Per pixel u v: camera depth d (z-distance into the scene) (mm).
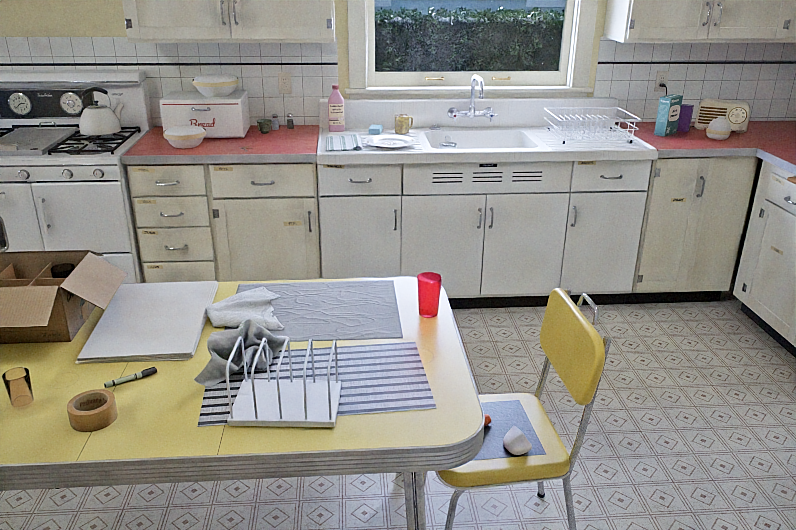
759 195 3519
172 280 3525
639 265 3708
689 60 3890
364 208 3447
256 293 2202
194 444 1549
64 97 3618
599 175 3472
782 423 2886
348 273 3584
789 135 3722
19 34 3578
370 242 3524
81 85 3608
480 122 3874
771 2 3499
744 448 2735
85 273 2013
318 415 1617
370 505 2434
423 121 3847
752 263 3558
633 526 2353
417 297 2234
